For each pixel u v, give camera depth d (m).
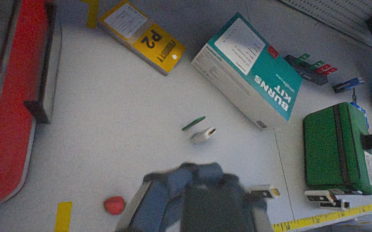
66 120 0.285
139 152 0.316
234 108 0.444
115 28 0.358
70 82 0.305
